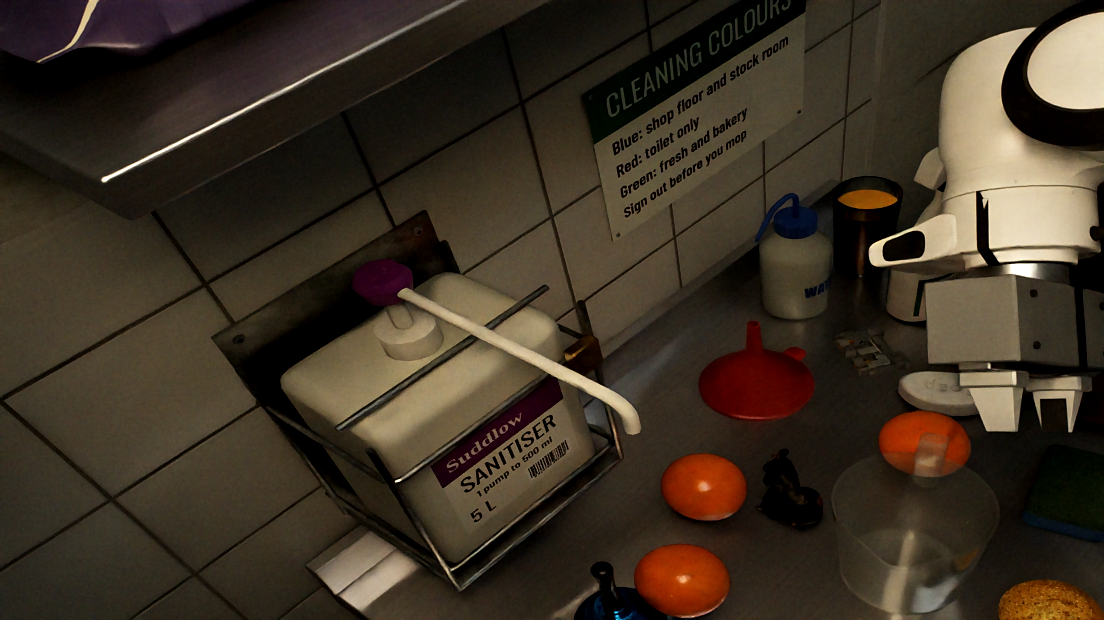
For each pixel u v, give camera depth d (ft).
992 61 2.264
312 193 2.490
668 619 3.143
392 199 2.681
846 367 3.787
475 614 3.243
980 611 3.035
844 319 3.966
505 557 3.381
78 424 2.387
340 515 3.257
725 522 3.368
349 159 2.513
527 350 2.198
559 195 3.150
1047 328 2.147
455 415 2.538
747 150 3.732
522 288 3.274
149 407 2.501
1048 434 3.457
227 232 2.382
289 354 2.709
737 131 3.618
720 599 3.026
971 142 2.263
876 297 4.030
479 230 2.982
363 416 2.466
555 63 2.830
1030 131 1.973
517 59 2.723
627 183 3.331
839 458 3.494
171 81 1.381
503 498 2.915
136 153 1.259
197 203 2.286
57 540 2.530
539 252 3.235
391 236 2.734
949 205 2.304
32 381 2.245
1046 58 1.890
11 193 1.998
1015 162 2.214
